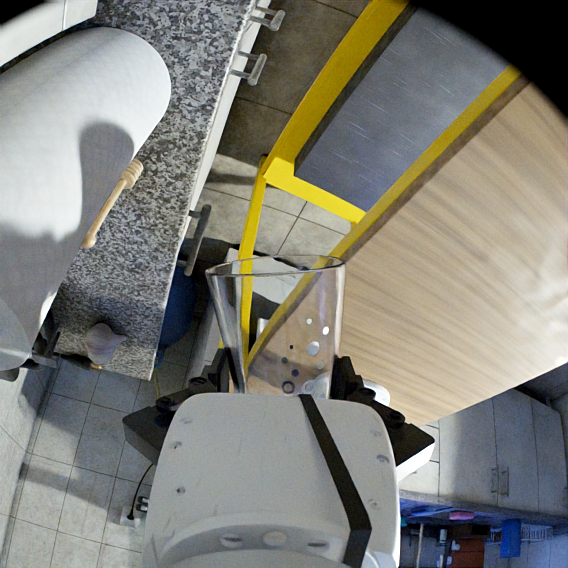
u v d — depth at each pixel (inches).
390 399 23.99
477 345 16.76
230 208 52.47
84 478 64.16
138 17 6.44
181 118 10.00
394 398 23.75
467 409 64.80
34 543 57.99
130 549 62.14
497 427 65.93
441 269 13.07
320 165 33.42
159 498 5.22
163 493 5.28
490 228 10.47
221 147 42.55
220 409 7.07
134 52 6.90
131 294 19.64
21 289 5.30
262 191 39.29
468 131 7.75
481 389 20.42
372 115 26.49
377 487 5.24
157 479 5.60
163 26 6.78
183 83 8.72
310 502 4.89
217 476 5.41
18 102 4.75
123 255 16.83
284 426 6.45
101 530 61.96
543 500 64.10
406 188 10.91
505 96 6.05
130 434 7.80
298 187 40.76
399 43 18.66
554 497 65.60
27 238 5.18
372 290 15.25
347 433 6.33
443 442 60.53
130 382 72.10
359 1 20.27
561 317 12.91
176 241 15.62
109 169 7.13
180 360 76.14
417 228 11.63
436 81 20.90
